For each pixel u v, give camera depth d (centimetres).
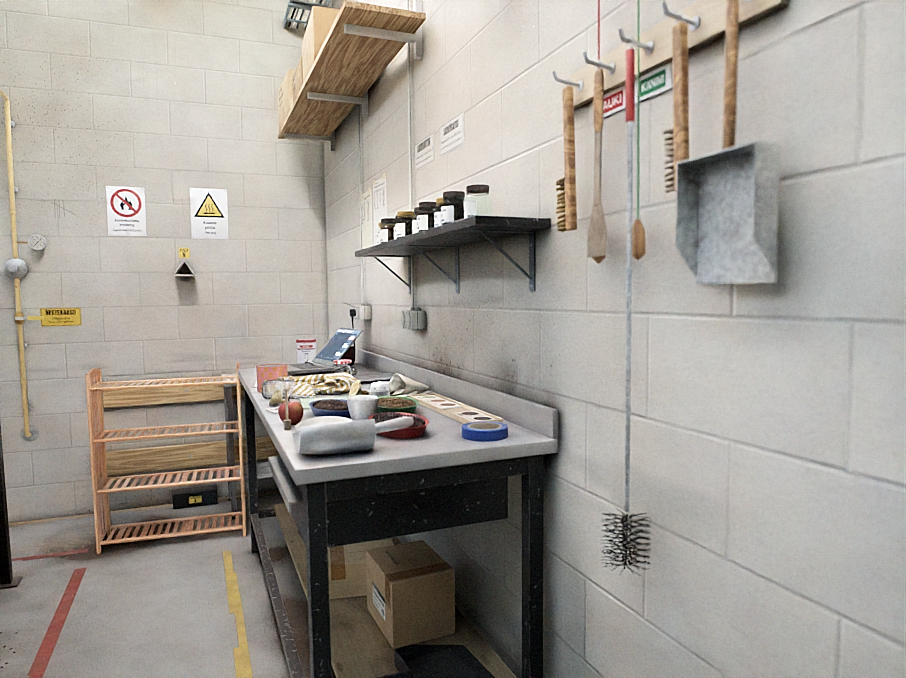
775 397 91.4
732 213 91.9
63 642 222.2
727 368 99.6
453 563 215.1
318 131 350.3
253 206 381.0
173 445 372.2
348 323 349.4
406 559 193.2
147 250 360.2
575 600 144.0
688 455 108.5
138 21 350.1
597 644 136.4
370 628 190.2
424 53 220.6
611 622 131.3
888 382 75.9
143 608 247.1
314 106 303.9
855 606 80.9
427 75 218.8
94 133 345.7
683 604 110.9
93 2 340.9
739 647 99.3
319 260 398.6
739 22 92.1
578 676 144.0
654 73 111.7
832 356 82.7
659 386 114.7
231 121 372.8
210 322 376.1
